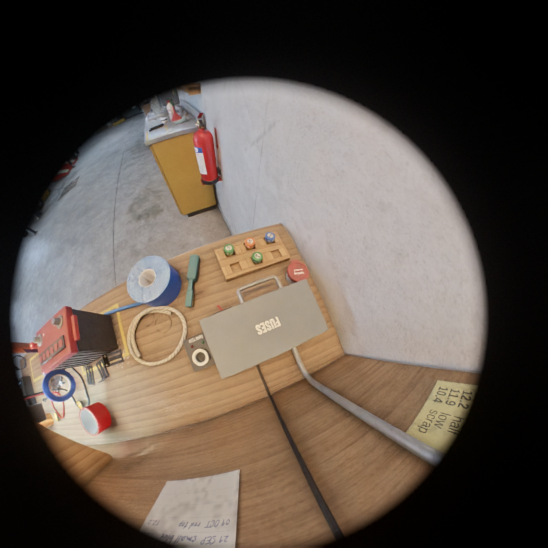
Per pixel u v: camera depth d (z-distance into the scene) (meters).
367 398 0.182
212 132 0.564
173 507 0.095
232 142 0.453
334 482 0.089
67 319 0.200
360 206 0.190
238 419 0.294
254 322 0.300
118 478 0.142
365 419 0.138
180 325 0.368
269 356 0.292
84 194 1.418
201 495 0.114
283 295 0.314
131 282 0.304
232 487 0.122
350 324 0.350
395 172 0.104
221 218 1.435
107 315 0.338
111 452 0.233
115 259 1.282
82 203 1.384
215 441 0.236
